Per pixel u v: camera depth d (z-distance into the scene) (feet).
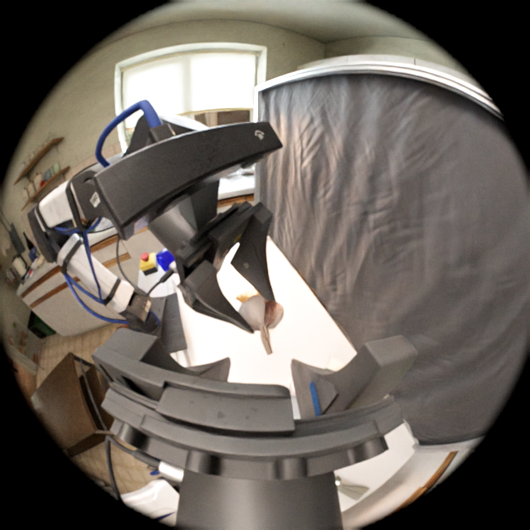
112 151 2.256
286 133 1.340
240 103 3.341
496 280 0.223
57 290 1.749
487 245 0.266
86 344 2.857
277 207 2.047
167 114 0.304
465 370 0.341
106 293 0.777
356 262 1.157
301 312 1.685
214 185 0.344
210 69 2.195
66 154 1.304
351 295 1.297
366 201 0.914
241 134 0.262
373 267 1.022
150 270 1.896
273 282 1.950
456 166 0.315
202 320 1.570
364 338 1.236
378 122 0.576
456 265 0.456
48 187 1.295
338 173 1.029
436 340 0.587
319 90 0.767
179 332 1.309
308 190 1.404
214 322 1.566
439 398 0.463
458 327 0.445
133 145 0.299
